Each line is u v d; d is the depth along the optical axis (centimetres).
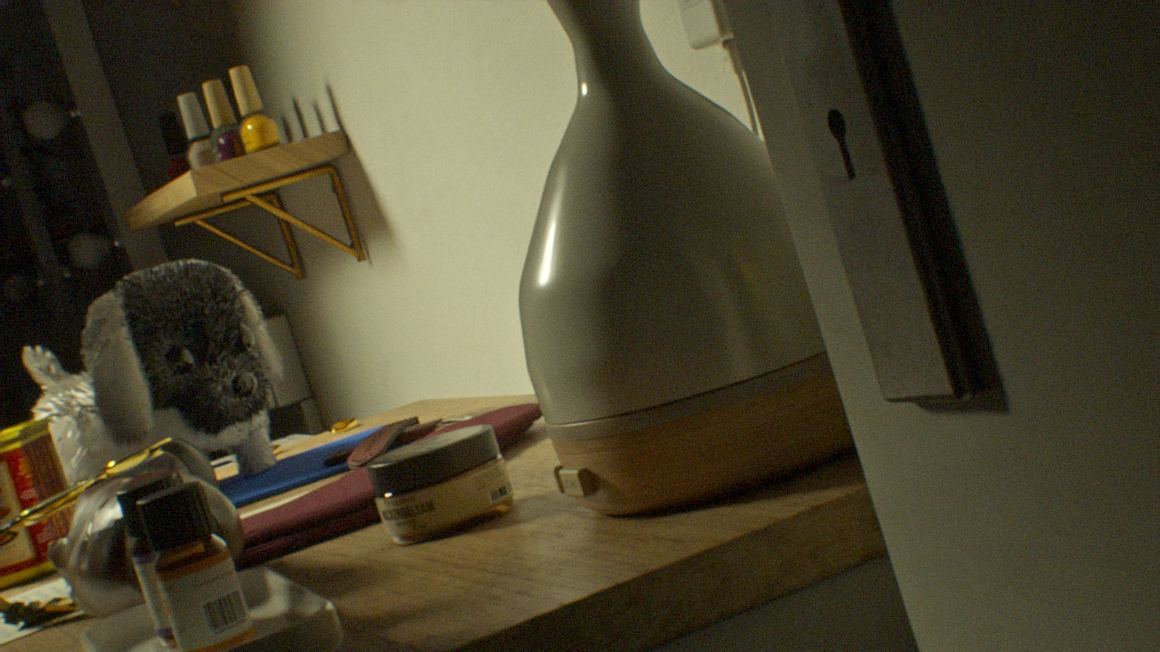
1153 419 45.7
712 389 69.9
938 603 57.0
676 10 101.3
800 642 65.2
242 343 127.8
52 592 104.3
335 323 178.3
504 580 68.8
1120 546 48.3
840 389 58.3
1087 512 49.1
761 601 64.1
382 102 147.5
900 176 50.9
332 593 77.2
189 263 127.8
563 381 72.5
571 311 71.6
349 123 156.3
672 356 69.8
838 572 65.2
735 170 71.8
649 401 70.4
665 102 73.2
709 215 70.5
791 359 70.3
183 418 124.4
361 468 104.3
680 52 102.3
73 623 91.2
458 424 111.9
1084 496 49.0
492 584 68.7
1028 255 48.0
